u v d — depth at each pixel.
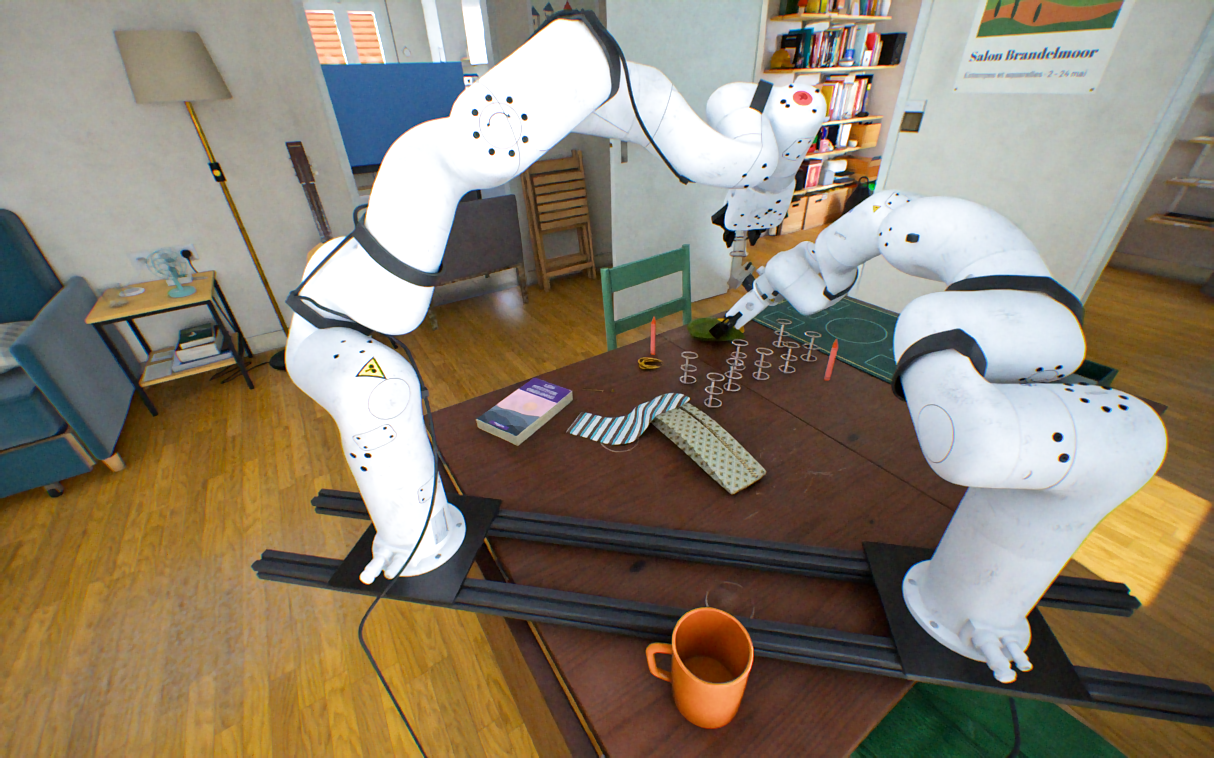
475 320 3.127
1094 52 1.608
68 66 2.003
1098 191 1.704
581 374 1.125
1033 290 0.464
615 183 2.577
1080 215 1.762
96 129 2.120
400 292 0.505
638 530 0.699
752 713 0.524
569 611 0.597
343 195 2.732
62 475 1.847
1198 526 1.599
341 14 5.300
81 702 1.243
